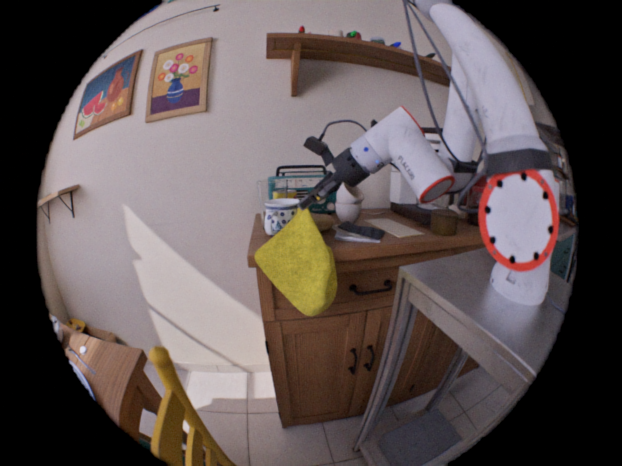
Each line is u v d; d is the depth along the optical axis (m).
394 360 0.474
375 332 0.678
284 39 0.610
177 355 1.087
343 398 0.766
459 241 0.614
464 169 0.392
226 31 0.699
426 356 0.776
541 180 0.143
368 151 0.434
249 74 0.785
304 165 0.861
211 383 1.062
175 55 0.677
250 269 1.011
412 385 0.825
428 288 0.358
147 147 0.792
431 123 0.951
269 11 0.694
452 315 0.298
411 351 0.754
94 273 0.880
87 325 0.907
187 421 0.245
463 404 0.777
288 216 0.571
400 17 0.761
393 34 0.795
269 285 0.576
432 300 0.351
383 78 0.863
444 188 0.378
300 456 0.662
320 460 0.637
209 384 1.052
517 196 0.178
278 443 0.733
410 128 0.389
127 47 0.583
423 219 0.739
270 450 0.689
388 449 0.518
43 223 0.678
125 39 0.543
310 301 0.549
